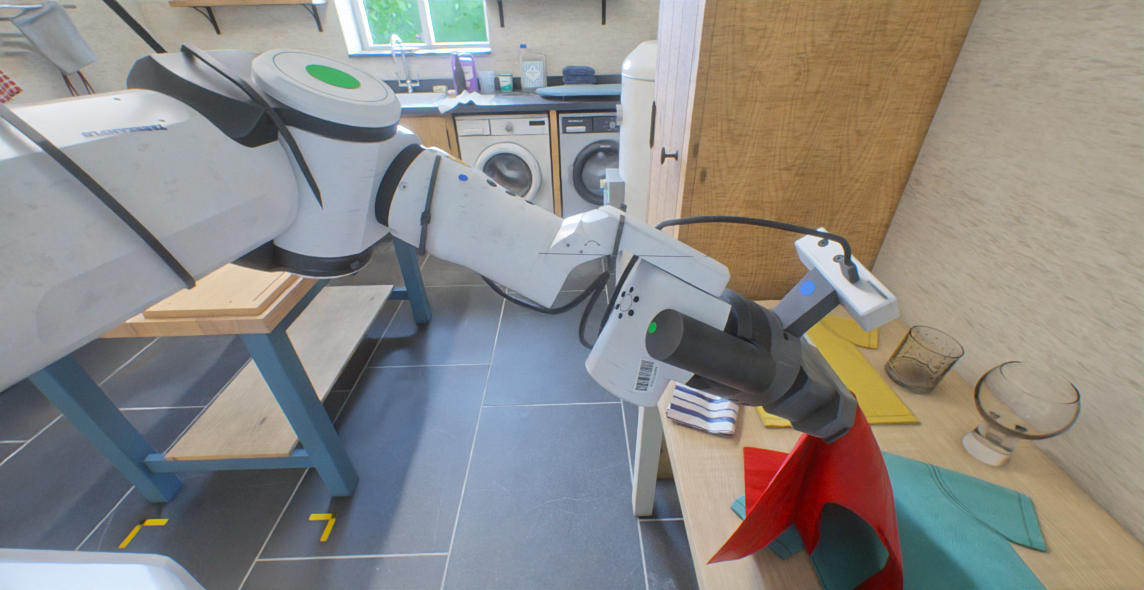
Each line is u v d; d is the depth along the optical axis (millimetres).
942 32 804
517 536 1386
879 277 1060
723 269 304
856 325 963
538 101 2748
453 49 3223
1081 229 635
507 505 1473
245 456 1412
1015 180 727
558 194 3037
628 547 1350
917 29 801
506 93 3027
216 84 216
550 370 2020
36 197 147
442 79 3144
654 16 2978
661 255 295
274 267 285
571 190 3044
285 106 229
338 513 1462
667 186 1120
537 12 2950
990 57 764
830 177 952
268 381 1206
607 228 292
